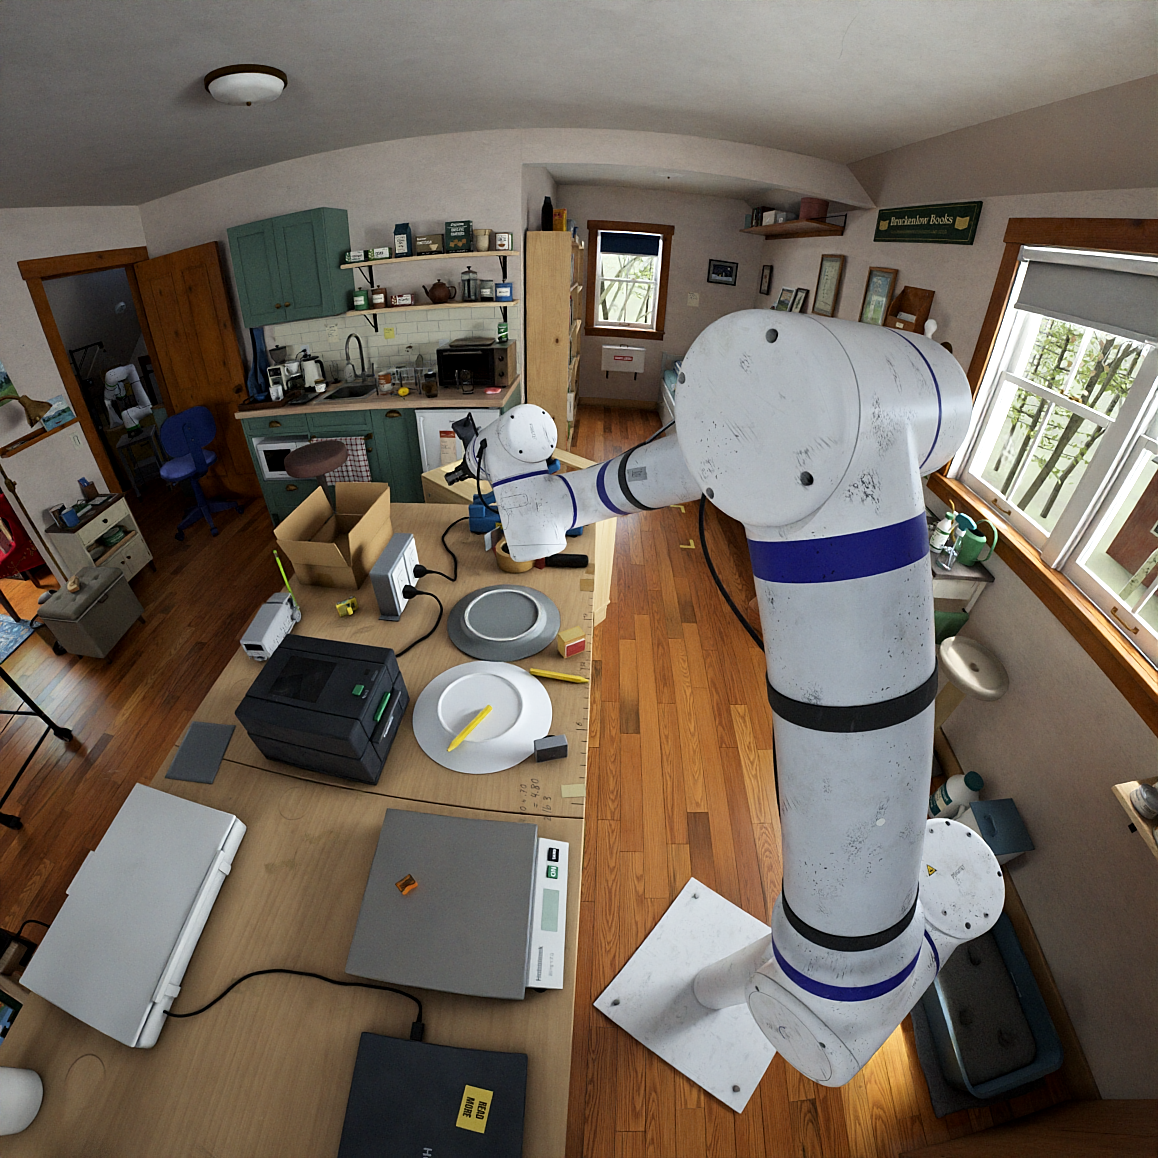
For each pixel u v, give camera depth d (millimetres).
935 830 445
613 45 1034
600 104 1596
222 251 2353
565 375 3003
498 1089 379
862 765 269
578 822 705
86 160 1167
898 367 233
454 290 2599
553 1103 381
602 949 1203
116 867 495
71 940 393
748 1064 897
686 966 1143
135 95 853
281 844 625
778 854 1436
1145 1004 570
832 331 217
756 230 3490
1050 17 443
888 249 2013
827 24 736
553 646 1021
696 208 3841
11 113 667
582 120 1838
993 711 1414
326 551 1051
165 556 2768
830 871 298
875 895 284
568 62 1173
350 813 687
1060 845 986
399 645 1004
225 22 662
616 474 711
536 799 736
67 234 1667
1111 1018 636
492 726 826
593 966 1160
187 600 2403
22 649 1932
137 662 1977
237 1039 387
